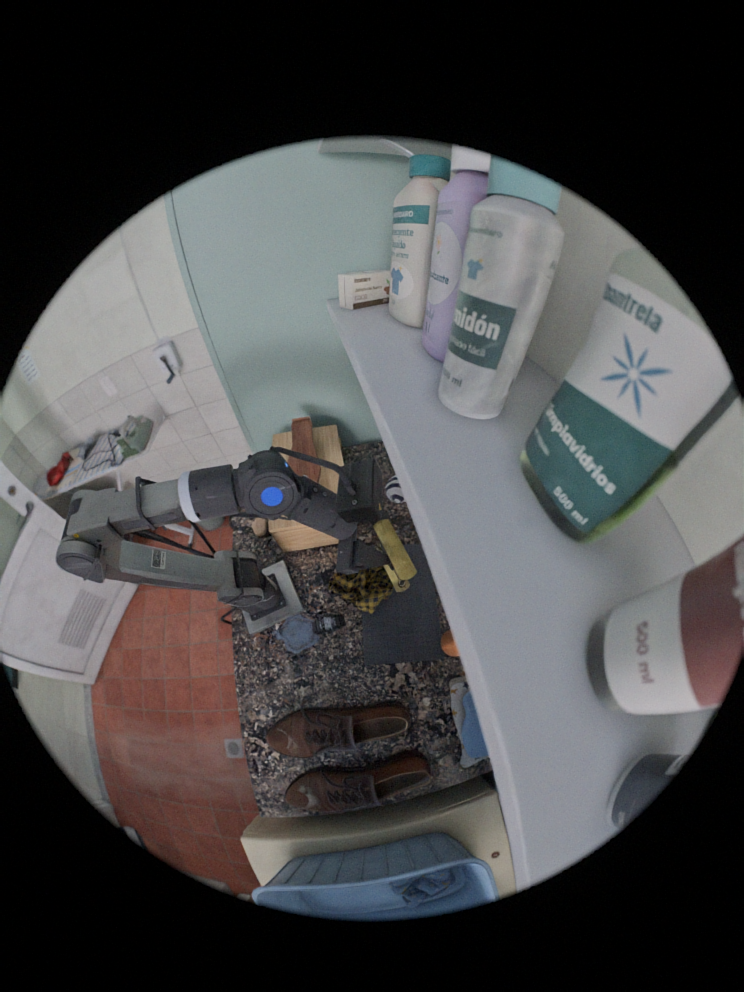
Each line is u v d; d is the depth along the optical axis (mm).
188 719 1079
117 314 603
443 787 374
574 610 122
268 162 153
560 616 120
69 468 891
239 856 652
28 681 860
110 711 999
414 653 520
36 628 674
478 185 91
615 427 89
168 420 1172
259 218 264
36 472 889
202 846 639
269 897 137
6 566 495
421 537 164
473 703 426
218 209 216
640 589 125
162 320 737
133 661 1202
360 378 256
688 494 136
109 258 365
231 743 1040
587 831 52
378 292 368
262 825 328
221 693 1179
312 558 632
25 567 625
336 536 348
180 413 1166
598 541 144
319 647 526
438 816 317
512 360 154
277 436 679
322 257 371
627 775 63
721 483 98
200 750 995
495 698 102
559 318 220
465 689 459
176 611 1399
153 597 1434
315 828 326
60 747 683
